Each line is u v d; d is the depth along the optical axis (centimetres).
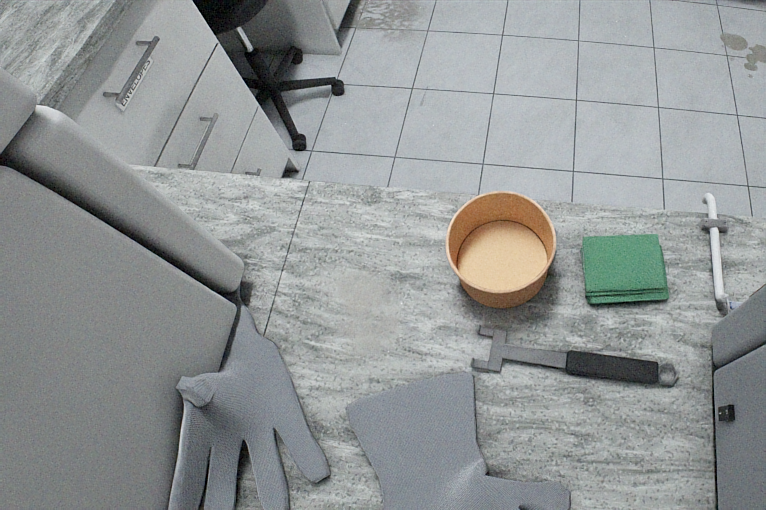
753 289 59.4
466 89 188.7
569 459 50.3
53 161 31.7
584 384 54.1
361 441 49.6
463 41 200.6
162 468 43.2
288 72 192.8
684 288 59.5
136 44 91.1
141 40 92.3
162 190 65.0
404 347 55.8
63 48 78.1
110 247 36.4
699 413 52.5
